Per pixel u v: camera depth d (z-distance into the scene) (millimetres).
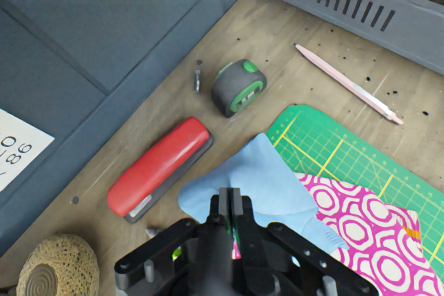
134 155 411
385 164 320
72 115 356
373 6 348
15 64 266
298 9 459
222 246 54
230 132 389
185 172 375
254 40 453
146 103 449
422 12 307
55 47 288
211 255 50
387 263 270
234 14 490
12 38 252
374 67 380
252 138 377
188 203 242
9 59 260
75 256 315
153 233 343
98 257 356
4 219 363
